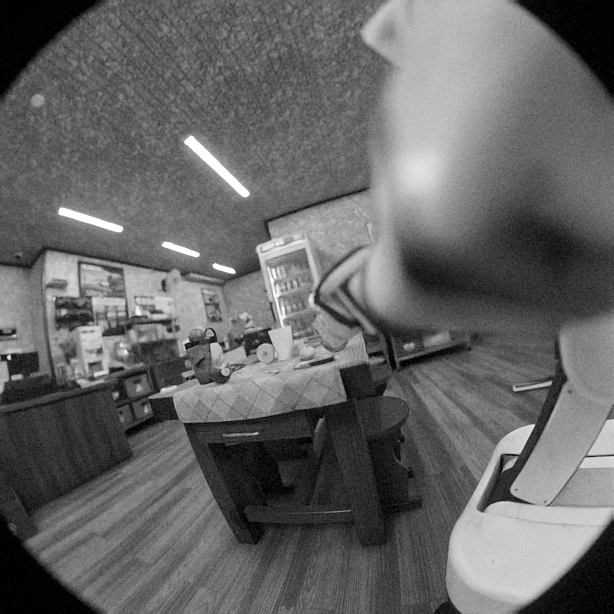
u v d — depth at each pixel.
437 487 0.731
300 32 0.860
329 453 1.295
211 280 5.538
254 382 0.566
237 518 0.651
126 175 1.619
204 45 0.798
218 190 2.422
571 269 0.075
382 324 0.183
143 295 3.551
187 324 4.555
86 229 2.031
